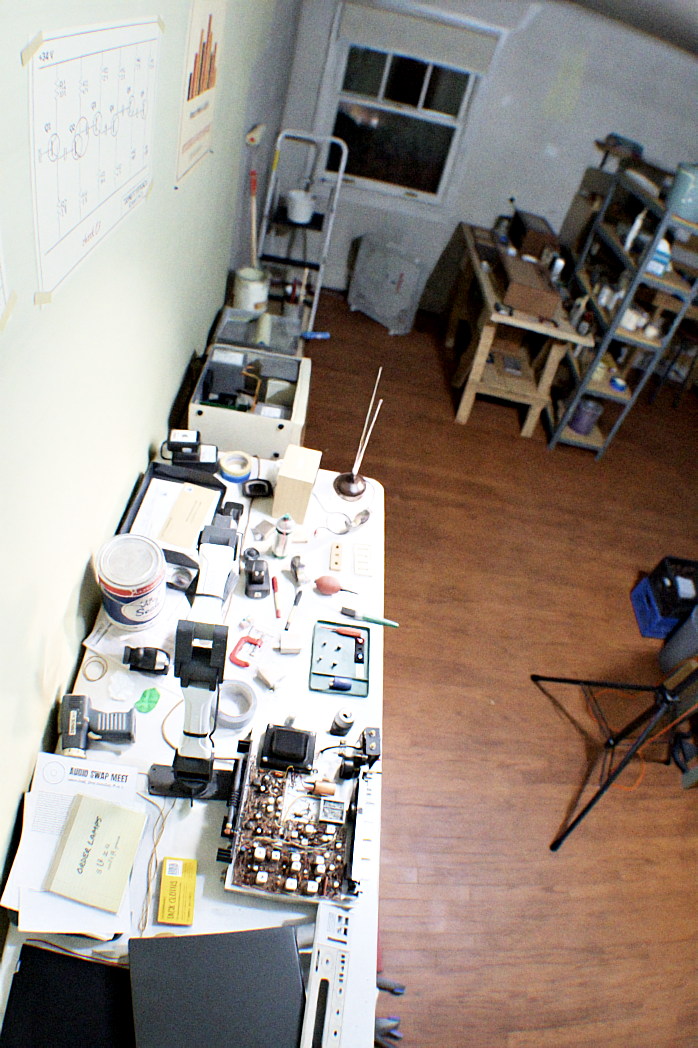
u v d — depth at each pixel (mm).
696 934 1801
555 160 3647
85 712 1252
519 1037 1516
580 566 3016
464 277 3981
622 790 2197
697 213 2551
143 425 1751
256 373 2351
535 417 3618
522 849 1979
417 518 3014
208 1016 879
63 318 978
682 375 4791
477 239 3805
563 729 2352
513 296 3059
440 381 3914
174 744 1309
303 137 3670
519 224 3950
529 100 3367
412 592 2694
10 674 991
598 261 3662
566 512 3282
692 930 1812
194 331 2273
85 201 934
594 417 3516
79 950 965
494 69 3228
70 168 835
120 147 1018
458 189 3857
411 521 2991
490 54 3139
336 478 1991
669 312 4392
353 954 1069
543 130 3504
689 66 3010
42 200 775
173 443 1805
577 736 2340
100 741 1272
